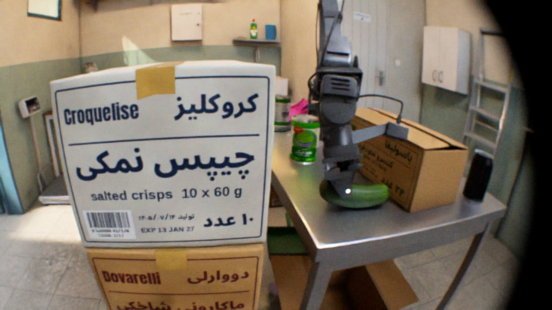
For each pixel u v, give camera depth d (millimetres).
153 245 415
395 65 2327
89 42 3116
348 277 1049
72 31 2829
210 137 354
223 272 432
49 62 2388
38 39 2088
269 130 358
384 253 441
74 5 2740
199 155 362
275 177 621
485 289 1054
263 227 417
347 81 399
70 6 2637
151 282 434
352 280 1008
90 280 1404
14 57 1748
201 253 415
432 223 411
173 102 333
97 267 419
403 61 2317
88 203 377
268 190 393
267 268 1229
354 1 2067
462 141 1787
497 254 1292
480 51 1451
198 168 369
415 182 429
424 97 2452
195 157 363
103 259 413
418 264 1416
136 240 409
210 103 337
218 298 457
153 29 3148
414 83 2417
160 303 456
